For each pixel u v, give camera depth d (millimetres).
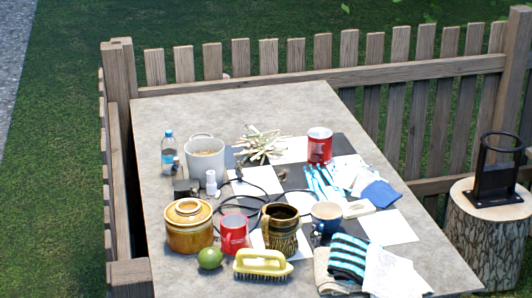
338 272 1806
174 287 1845
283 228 1884
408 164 3524
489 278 3265
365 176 2284
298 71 3128
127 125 2920
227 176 2350
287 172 2365
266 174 2355
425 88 3329
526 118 3559
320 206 2083
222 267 1919
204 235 1961
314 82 3055
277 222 1876
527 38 3222
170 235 1961
